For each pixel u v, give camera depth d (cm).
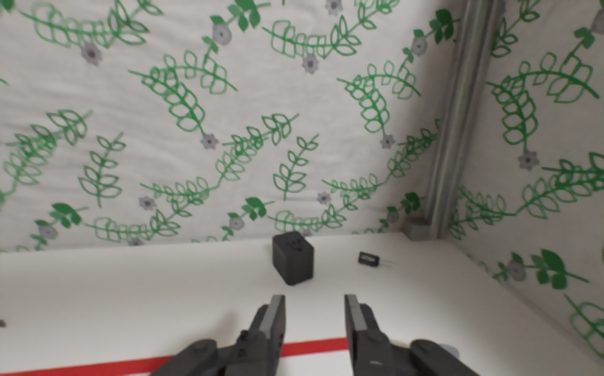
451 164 46.1
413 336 30.5
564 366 27.5
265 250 46.7
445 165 46.1
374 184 49.7
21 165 39.7
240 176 45.3
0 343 28.4
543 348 29.4
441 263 44.3
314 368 26.6
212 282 38.4
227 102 40.9
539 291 33.8
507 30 37.5
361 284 38.8
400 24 40.6
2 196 40.9
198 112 40.8
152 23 36.0
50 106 37.6
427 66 43.5
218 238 48.8
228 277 39.6
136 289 36.7
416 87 44.4
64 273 39.5
